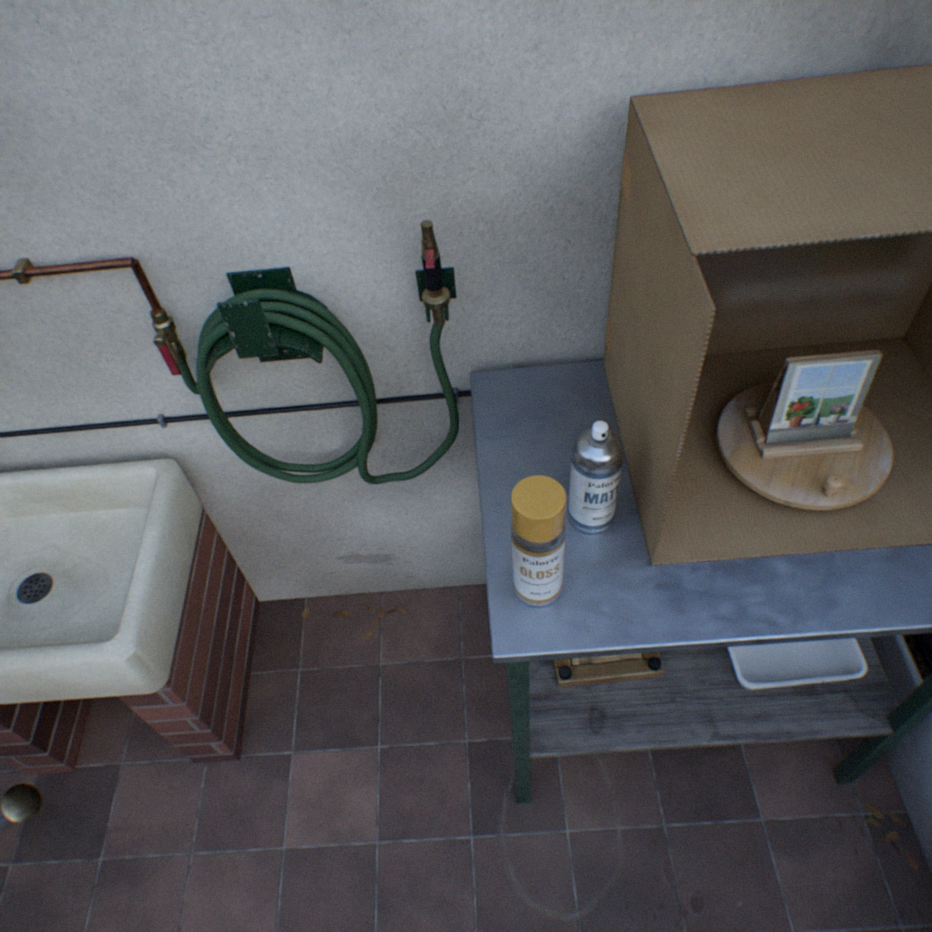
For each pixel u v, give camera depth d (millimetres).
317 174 1047
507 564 1068
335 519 1706
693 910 1472
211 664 1610
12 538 1507
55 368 1315
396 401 1393
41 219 1087
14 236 1107
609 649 978
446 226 1119
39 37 898
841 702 1379
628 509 1106
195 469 1547
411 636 1885
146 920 1548
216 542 1701
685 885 1499
